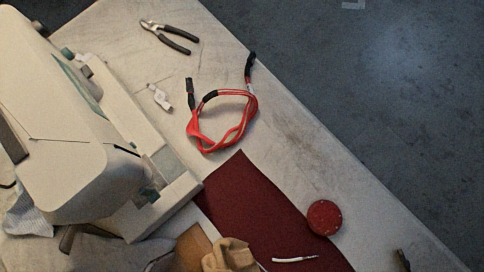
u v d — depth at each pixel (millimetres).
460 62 1429
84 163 362
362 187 605
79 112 383
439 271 553
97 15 780
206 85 697
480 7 1498
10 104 393
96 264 585
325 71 1477
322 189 611
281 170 629
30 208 648
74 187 355
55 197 353
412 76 1431
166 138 648
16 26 429
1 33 426
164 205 552
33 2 1752
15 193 665
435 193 1278
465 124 1347
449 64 1431
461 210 1251
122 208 557
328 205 564
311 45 1522
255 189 622
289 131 650
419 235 572
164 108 680
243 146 650
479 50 1437
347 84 1448
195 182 559
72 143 370
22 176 364
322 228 553
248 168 635
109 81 634
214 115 675
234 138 637
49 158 367
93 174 357
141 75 720
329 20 1553
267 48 1539
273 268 577
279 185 620
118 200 426
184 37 738
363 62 1472
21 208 637
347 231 585
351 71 1465
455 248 1215
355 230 584
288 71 1494
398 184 1301
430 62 1442
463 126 1346
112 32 761
